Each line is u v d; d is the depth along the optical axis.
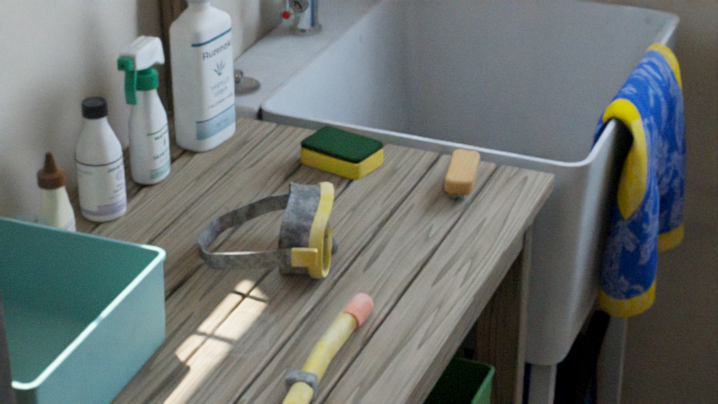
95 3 1.901
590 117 2.597
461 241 1.795
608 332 2.736
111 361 1.483
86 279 1.606
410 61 2.674
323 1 2.515
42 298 1.640
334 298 1.681
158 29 2.067
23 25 1.760
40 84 1.817
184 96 1.971
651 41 2.501
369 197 1.894
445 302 1.673
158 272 1.547
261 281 1.727
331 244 1.731
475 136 2.698
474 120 2.686
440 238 1.804
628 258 2.170
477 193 1.919
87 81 1.918
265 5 2.378
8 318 1.635
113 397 1.504
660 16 2.478
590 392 2.578
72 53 1.872
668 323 2.823
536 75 2.605
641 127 2.128
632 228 2.155
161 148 1.909
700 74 2.579
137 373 1.550
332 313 1.653
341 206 1.873
